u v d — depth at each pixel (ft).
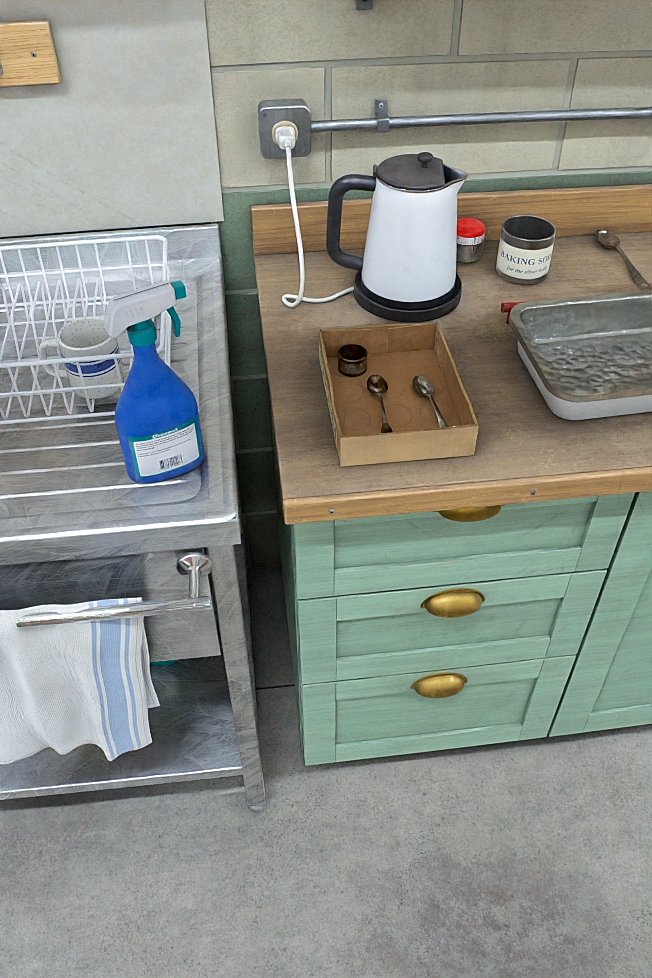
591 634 4.817
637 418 3.952
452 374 3.980
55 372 3.986
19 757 4.113
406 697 5.105
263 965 4.969
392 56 4.362
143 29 4.116
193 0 4.051
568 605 4.584
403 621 4.546
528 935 5.078
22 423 3.980
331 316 4.553
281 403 4.037
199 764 5.189
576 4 4.277
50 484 3.691
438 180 4.108
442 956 4.999
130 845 5.482
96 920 5.148
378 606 4.381
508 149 4.800
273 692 6.293
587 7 4.293
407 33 4.289
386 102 4.508
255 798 5.486
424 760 5.903
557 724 5.536
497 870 5.359
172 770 5.160
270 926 5.127
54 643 3.585
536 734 5.598
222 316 4.552
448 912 5.180
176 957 5.000
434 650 4.743
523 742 5.993
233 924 5.135
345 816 5.620
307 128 4.433
